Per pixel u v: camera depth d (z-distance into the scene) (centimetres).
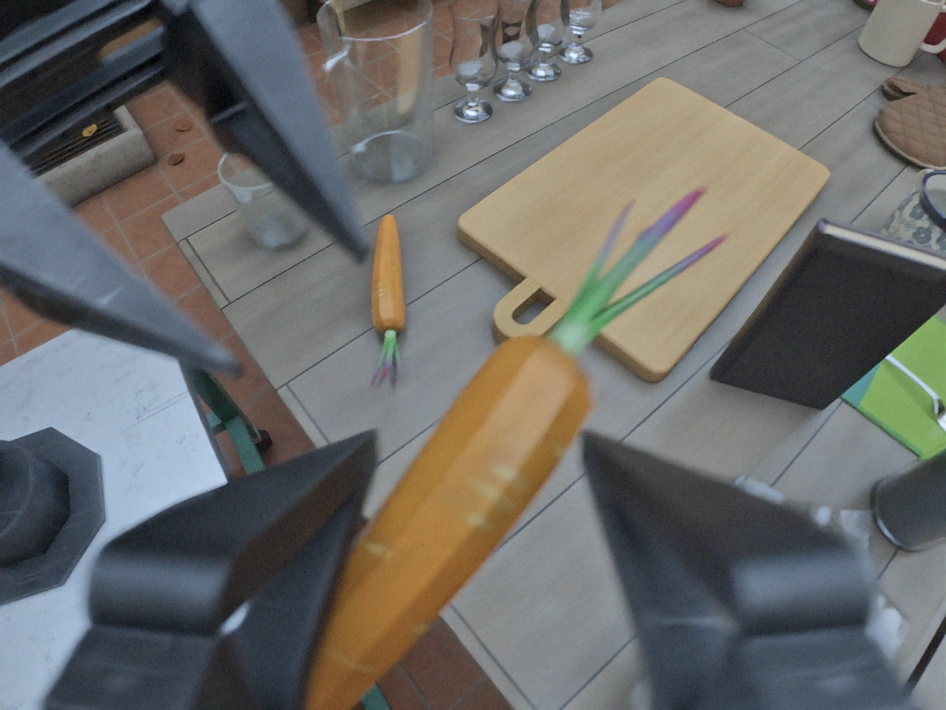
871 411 48.7
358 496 12.8
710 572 7.5
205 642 6.6
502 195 59.5
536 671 37.9
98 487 61.3
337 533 11.7
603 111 71.2
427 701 98.7
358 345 51.9
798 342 42.5
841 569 6.7
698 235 57.2
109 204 165.1
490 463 12.2
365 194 62.3
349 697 11.9
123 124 166.4
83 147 161.7
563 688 37.3
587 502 44.5
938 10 72.7
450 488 12.1
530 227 57.1
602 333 50.6
